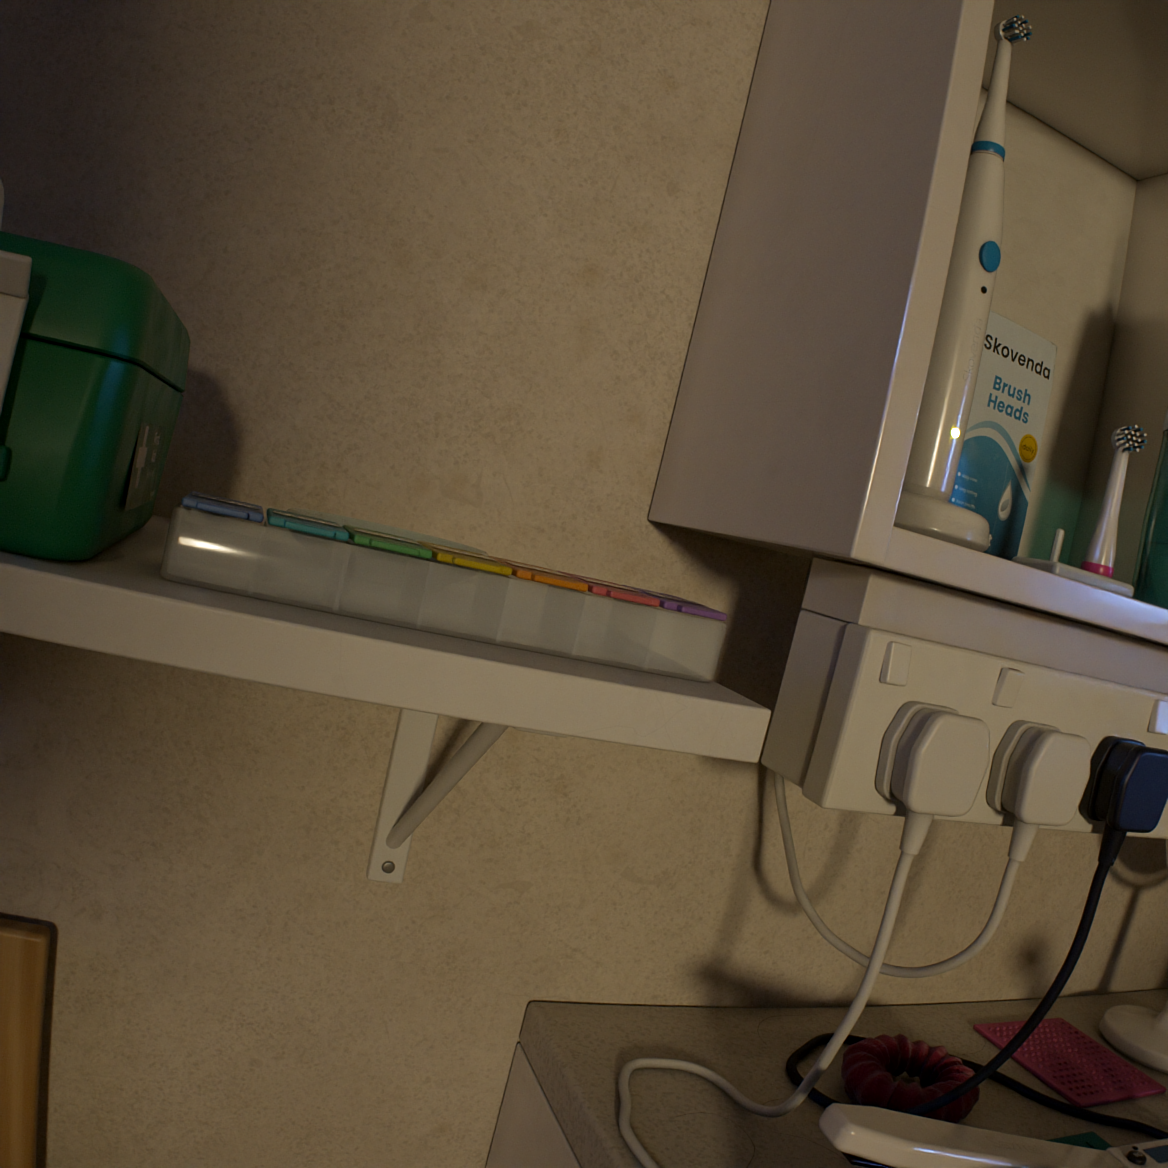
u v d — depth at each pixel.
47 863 0.449
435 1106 0.538
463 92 0.472
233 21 0.429
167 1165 0.486
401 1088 0.529
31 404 0.230
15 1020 0.426
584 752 0.540
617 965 0.565
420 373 0.485
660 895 0.569
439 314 0.484
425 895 0.520
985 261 0.392
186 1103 0.487
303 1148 0.513
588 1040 0.512
